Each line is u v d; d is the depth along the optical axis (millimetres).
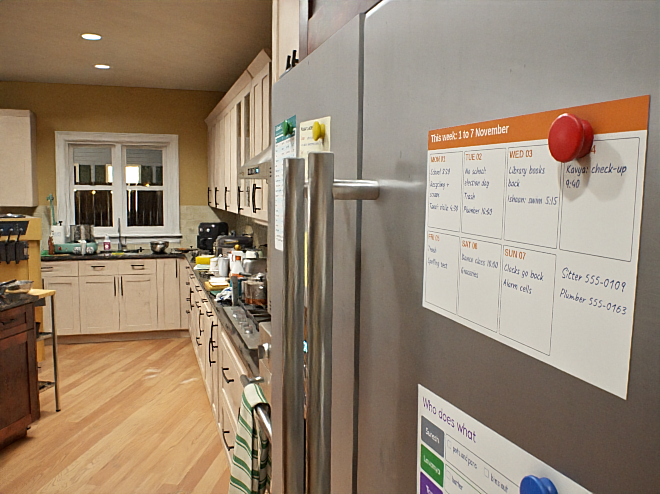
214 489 3081
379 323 567
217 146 5795
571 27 302
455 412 427
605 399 284
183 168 6611
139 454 3476
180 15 3738
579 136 283
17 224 4702
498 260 371
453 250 425
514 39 349
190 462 3386
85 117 6253
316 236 545
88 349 5747
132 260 5964
